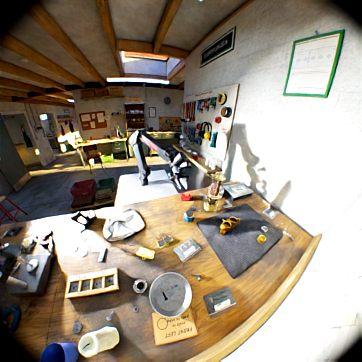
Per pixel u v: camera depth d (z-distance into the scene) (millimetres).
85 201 1477
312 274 204
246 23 452
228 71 771
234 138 934
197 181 1762
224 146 1049
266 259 367
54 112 3277
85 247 363
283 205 617
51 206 1479
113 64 1543
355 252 118
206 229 505
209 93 1057
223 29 626
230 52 676
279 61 415
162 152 666
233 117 873
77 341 121
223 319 212
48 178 2253
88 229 438
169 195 780
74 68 1332
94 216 489
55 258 289
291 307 154
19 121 2011
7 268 127
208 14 590
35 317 121
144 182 844
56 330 121
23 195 1551
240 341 139
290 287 226
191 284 305
